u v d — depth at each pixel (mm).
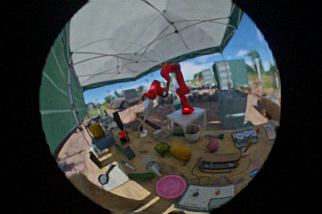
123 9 285
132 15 523
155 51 2041
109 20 359
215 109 2104
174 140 464
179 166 245
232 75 3028
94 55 944
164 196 82
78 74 906
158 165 260
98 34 487
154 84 575
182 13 620
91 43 537
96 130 442
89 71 1345
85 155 753
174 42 1626
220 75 3699
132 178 169
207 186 70
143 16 667
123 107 6440
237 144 177
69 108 300
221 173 101
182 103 920
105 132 560
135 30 963
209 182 93
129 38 1123
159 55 2250
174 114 1040
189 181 142
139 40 1327
